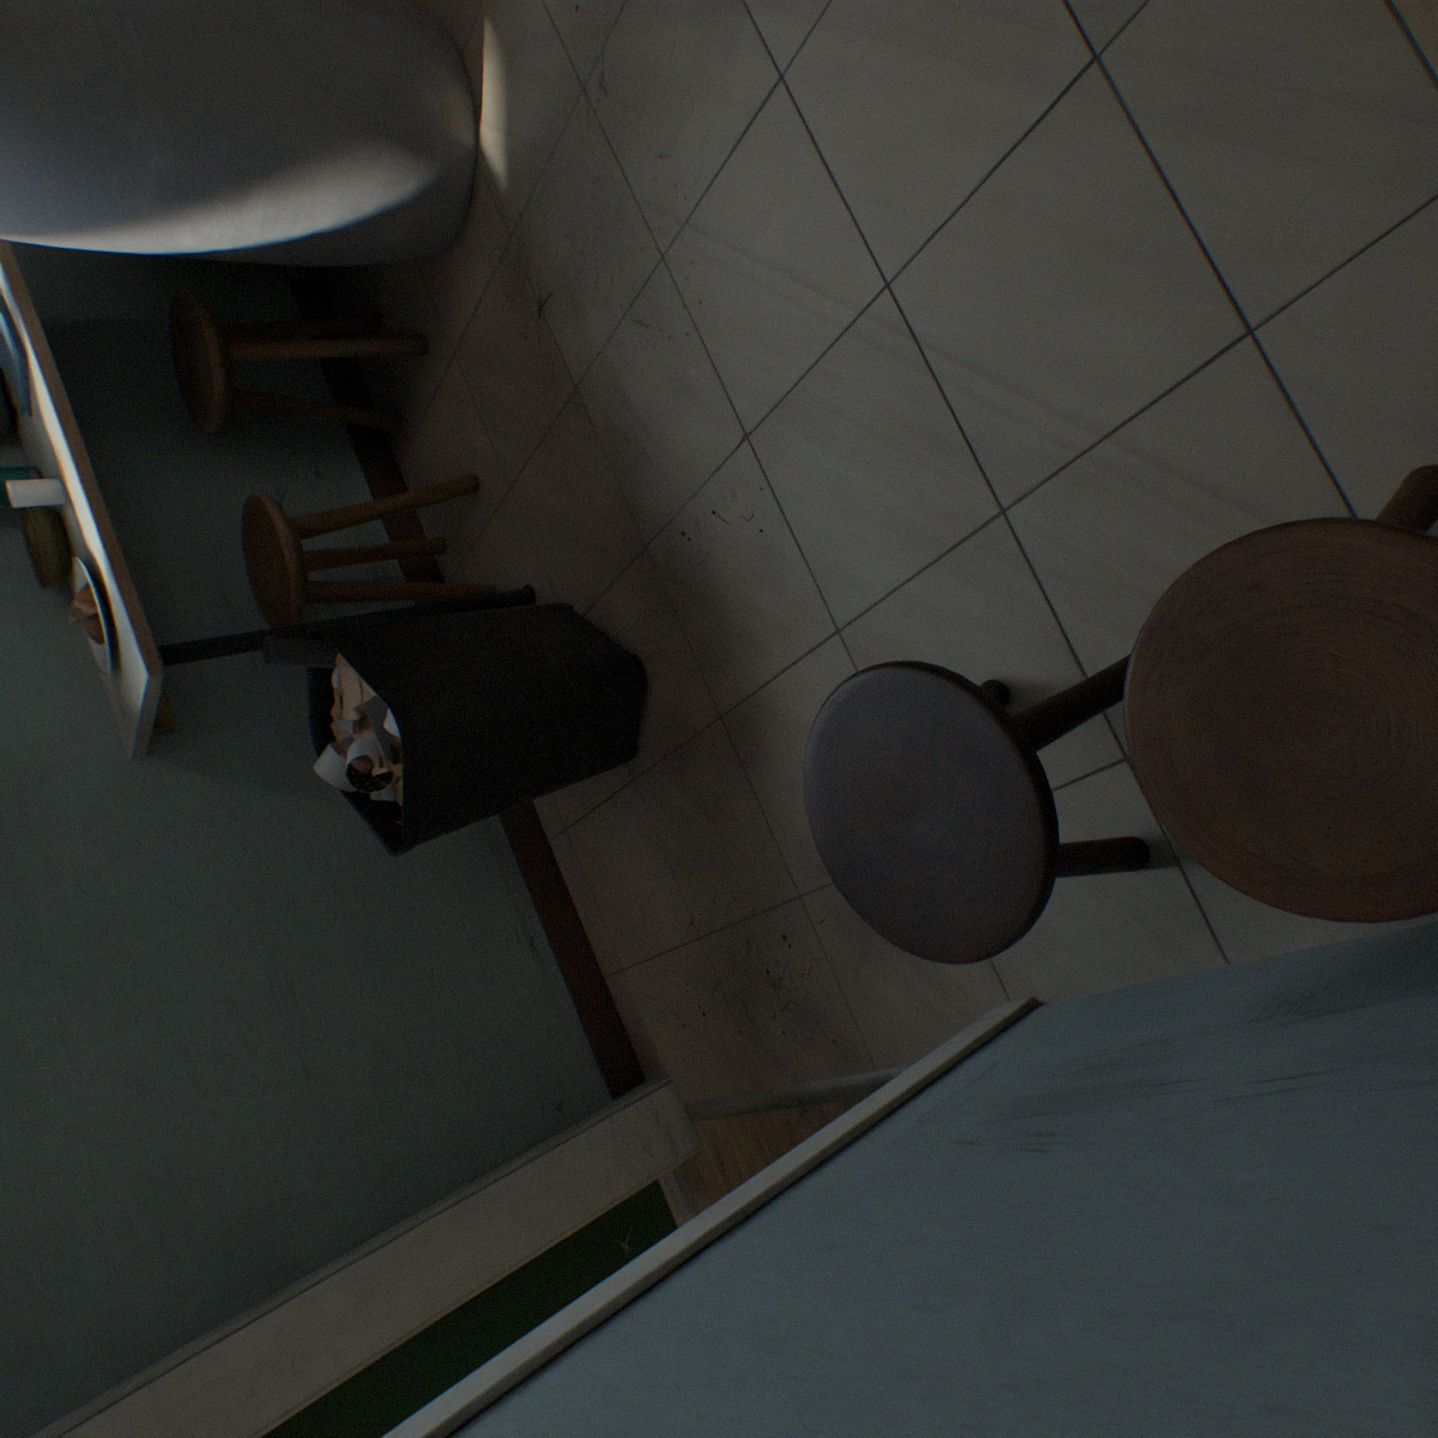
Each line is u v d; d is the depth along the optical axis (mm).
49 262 2157
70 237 1612
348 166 1715
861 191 1261
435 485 2111
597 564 1893
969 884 926
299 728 2084
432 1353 1800
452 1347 1821
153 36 1478
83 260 2201
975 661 1297
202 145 1567
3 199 1497
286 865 1970
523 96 1737
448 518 2306
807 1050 1750
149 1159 1678
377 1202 1840
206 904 1866
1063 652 1198
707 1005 1956
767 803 1679
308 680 1770
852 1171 1004
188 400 2107
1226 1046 881
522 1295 1917
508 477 2065
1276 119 909
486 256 1939
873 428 1334
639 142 1545
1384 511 823
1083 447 1119
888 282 1263
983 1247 707
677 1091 2111
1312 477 953
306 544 2243
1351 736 683
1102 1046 1041
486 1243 1797
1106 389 1084
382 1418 1724
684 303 1555
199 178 1597
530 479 2003
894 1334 642
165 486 2114
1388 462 904
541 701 1684
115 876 1802
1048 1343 556
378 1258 1695
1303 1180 605
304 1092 1841
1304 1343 466
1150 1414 464
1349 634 667
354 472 2379
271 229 1736
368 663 1613
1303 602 683
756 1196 1017
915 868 975
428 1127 1936
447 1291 1734
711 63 1398
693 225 1498
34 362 1678
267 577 1990
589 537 1893
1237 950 1117
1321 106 882
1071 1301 587
